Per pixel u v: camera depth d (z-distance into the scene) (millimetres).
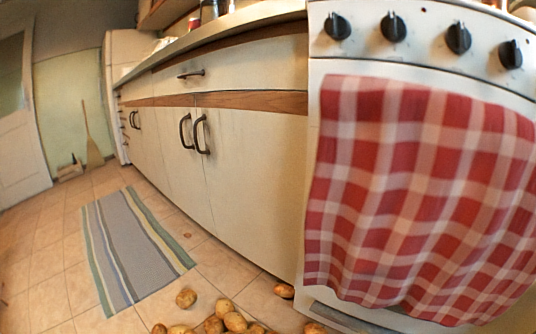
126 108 1228
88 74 1466
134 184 1404
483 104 95
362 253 211
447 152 127
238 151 509
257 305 581
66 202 1040
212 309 553
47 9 619
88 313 371
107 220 937
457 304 134
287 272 555
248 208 563
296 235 475
